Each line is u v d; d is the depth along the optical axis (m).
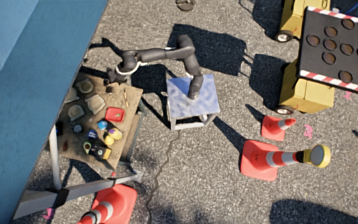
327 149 1.380
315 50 1.298
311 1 2.469
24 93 0.393
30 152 0.454
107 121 1.712
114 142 1.673
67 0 0.437
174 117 1.765
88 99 1.733
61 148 1.645
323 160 1.362
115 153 1.652
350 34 1.345
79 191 0.837
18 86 0.375
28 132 0.431
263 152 2.185
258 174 2.353
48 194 0.637
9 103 0.366
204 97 1.816
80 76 1.800
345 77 1.249
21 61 0.366
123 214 2.195
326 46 1.307
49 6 0.394
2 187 0.403
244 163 2.377
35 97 0.423
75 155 1.636
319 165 1.388
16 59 0.355
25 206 0.528
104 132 1.689
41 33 0.393
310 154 1.491
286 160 1.766
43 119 0.465
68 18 0.455
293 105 2.381
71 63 0.510
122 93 1.777
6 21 0.343
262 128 2.509
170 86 1.829
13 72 0.357
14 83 0.364
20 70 0.369
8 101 0.363
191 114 1.774
